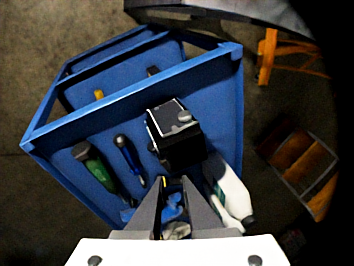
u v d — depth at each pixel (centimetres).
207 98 43.6
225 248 7.0
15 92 113.8
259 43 120.3
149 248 7.8
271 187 268.8
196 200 13.3
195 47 118.9
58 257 276.6
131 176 55.6
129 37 90.5
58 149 44.4
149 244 8.0
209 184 57.6
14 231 210.6
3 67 103.0
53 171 45.9
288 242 455.3
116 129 44.1
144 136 47.1
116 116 41.9
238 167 61.2
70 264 7.3
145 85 35.8
